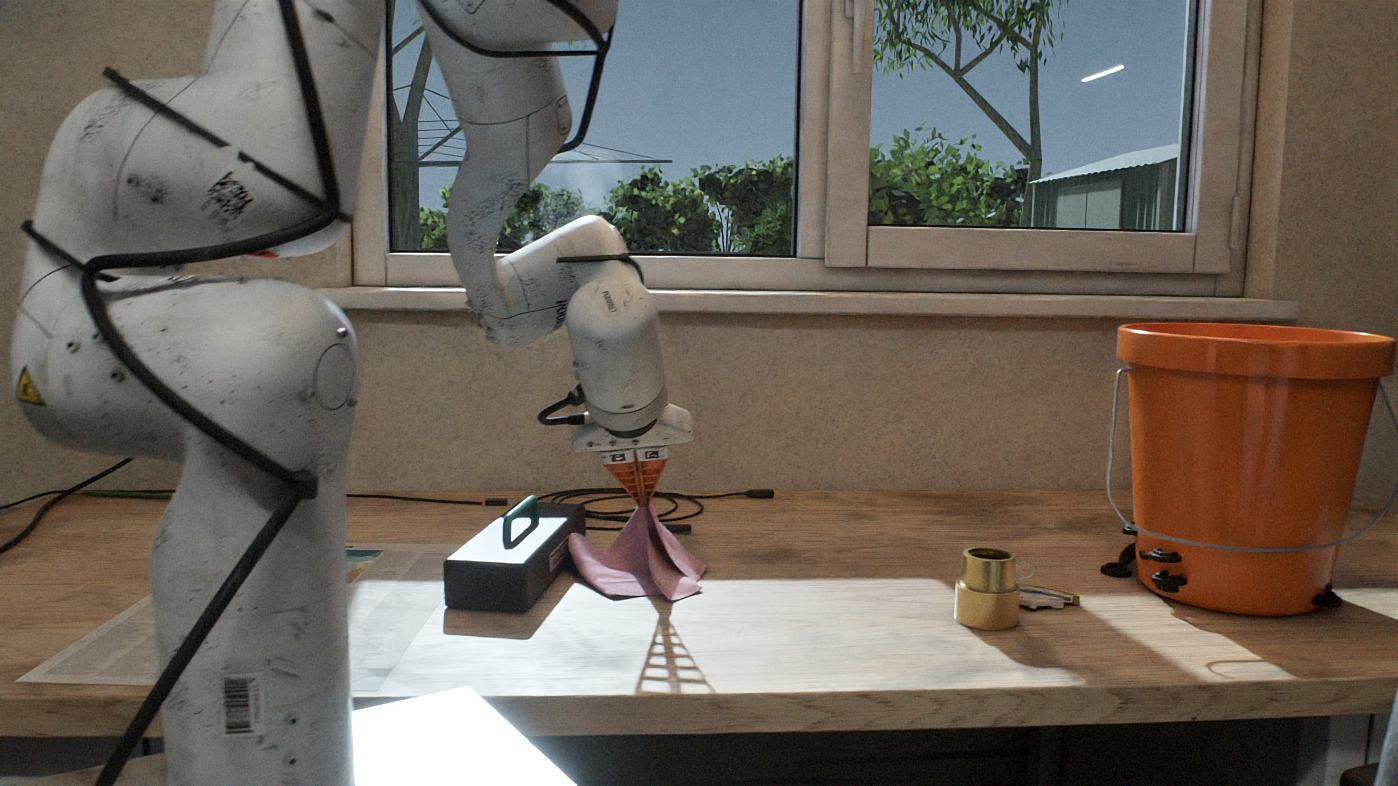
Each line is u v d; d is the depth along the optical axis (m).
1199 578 1.032
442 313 1.503
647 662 0.893
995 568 0.974
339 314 0.519
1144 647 0.937
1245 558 1.005
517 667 0.877
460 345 1.512
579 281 0.870
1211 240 1.618
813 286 1.609
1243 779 1.106
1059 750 1.577
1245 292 1.653
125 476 1.505
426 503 1.437
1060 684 0.855
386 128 1.558
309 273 1.483
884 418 1.568
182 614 0.493
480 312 0.859
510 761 0.677
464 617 0.995
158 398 0.455
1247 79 1.609
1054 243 1.602
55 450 1.493
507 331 0.858
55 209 0.515
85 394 0.493
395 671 0.863
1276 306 1.554
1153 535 1.009
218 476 0.478
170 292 0.497
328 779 0.532
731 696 0.832
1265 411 0.967
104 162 0.511
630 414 0.906
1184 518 1.033
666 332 1.529
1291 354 0.942
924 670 0.882
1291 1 1.526
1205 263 1.623
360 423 1.517
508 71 0.731
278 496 0.492
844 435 1.568
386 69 1.550
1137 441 1.086
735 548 1.242
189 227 0.517
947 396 1.570
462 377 1.518
